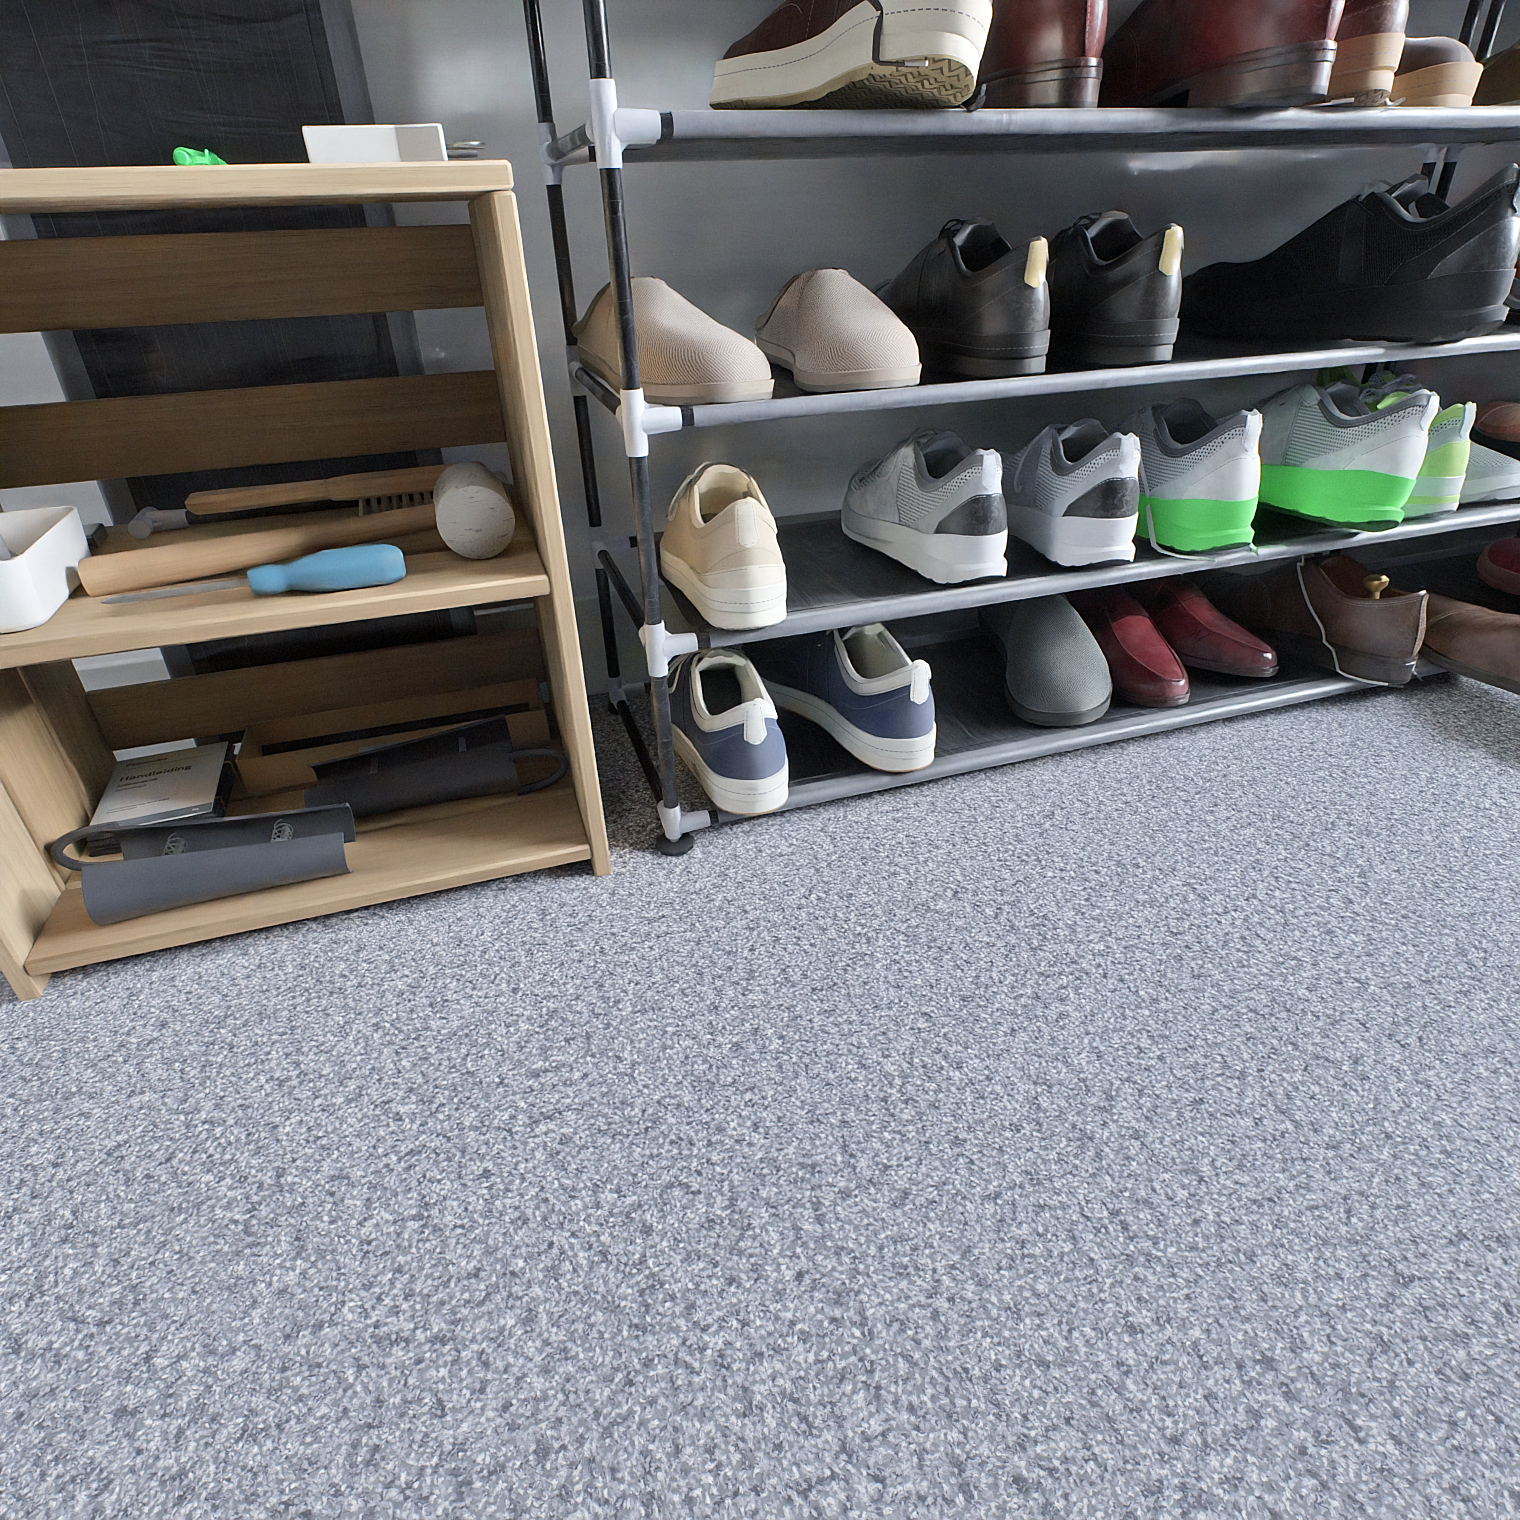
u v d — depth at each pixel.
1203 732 0.938
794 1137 0.542
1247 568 1.269
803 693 0.920
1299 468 0.856
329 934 0.710
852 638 0.942
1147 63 0.684
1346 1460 0.396
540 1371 0.436
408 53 0.742
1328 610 0.975
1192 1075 0.572
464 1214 0.506
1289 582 1.013
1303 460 0.855
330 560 0.597
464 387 0.794
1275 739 0.921
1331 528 0.905
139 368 0.763
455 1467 0.403
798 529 0.951
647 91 0.804
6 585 0.546
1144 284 0.704
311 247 0.714
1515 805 0.811
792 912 0.716
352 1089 0.582
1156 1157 0.524
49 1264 0.489
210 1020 0.636
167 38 0.682
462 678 0.918
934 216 0.929
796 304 0.753
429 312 0.833
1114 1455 0.400
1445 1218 0.487
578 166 0.815
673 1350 0.442
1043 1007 0.624
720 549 0.676
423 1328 0.455
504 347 0.636
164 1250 0.493
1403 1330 0.440
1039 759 0.902
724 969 0.664
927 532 0.789
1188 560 0.817
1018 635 0.969
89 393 0.753
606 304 0.718
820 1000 0.635
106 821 0.756
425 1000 0.647
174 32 0.682
